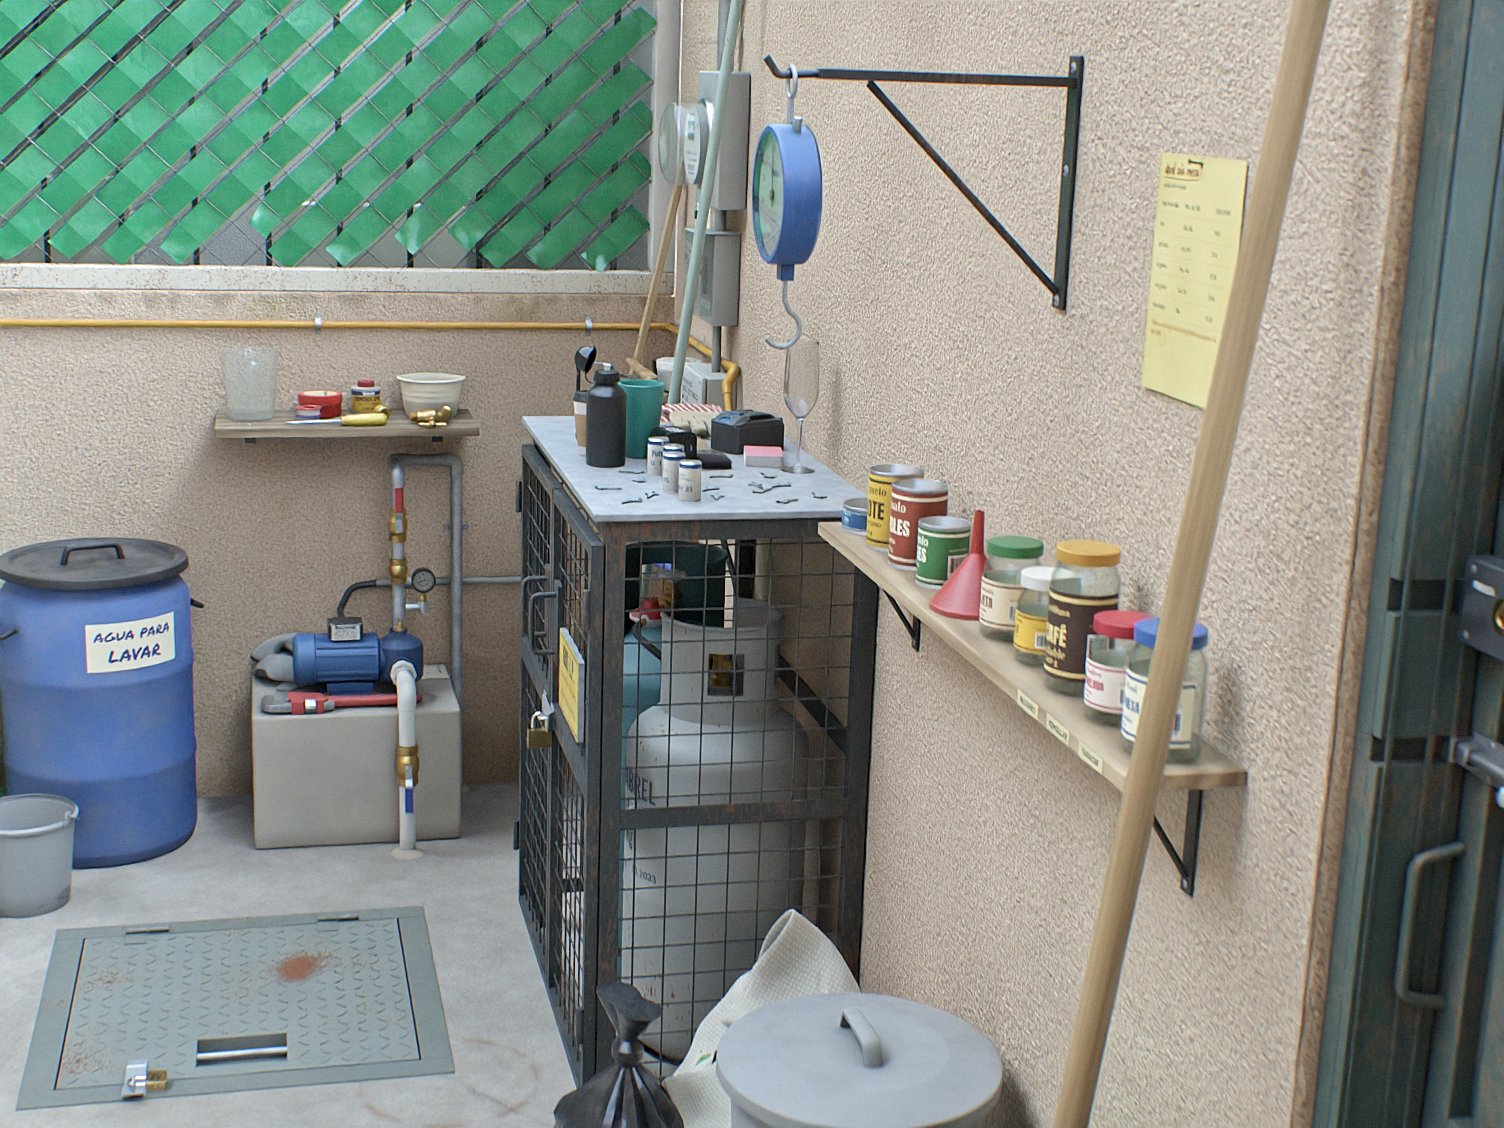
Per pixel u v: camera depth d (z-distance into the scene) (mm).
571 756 3207
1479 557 1702
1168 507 2091
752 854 3208
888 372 3016
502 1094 3311
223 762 4582
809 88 3412
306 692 4302
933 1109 2379
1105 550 2120
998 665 2247
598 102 4449
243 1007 3576
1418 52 1642
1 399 4280
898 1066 2457
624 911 3342
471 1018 3570
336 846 4328
